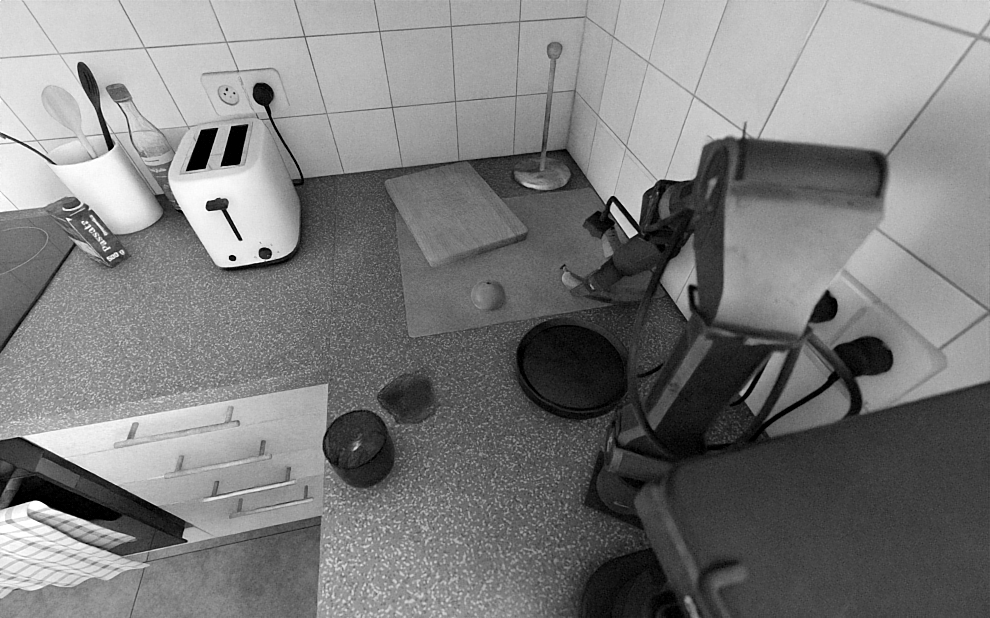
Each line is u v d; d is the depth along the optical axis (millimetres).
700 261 268
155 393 638
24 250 861
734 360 282
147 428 749
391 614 451
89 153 787
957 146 334
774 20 472
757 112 514
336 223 922
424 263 827
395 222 922
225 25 795
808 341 275
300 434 870
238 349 692
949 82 333
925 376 372
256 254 798
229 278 807
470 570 478
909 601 184
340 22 827
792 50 457
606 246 644
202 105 885
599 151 944
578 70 983
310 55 858
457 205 920
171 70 830
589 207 949
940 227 353
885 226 394
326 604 458
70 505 814
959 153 333
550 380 627
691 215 334
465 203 925
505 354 680
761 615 182
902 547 198
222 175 695
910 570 192
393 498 531
